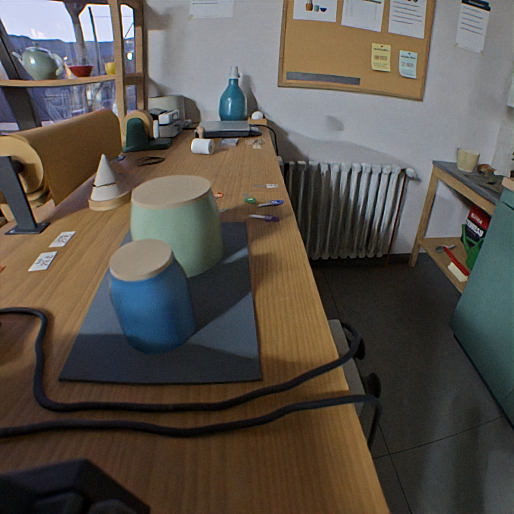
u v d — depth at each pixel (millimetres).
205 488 161
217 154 864
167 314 245
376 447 991
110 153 694
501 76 1507
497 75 1501
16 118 1165
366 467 186
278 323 314
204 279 360
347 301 1737
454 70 1462
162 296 238
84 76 983
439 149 1714
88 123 574
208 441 194
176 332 260
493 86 1537
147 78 1229
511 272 1046
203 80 1302
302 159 1613
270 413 213
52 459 158
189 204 332
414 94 1501
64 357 230
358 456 194
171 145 959
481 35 1359
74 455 162
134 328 237
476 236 1827
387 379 1281
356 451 198
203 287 347
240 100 1255
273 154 890
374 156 1673
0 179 370
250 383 247
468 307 1314
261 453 192
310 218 1711
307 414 226
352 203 1705
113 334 265
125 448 174
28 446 163
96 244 408
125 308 227
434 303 1760
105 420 183
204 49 1221
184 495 155
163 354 256
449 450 960
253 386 245
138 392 219
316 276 1923
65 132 482
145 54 1163
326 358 279
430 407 1147
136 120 841
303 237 1868
